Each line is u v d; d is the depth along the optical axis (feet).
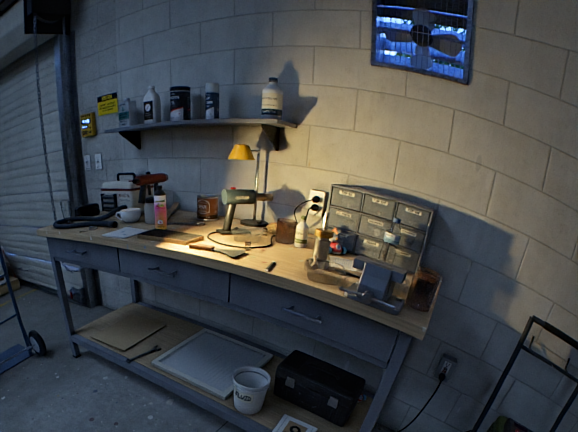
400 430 5.225
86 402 6.407
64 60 4.435
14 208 9.035
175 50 3.701
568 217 2.069
